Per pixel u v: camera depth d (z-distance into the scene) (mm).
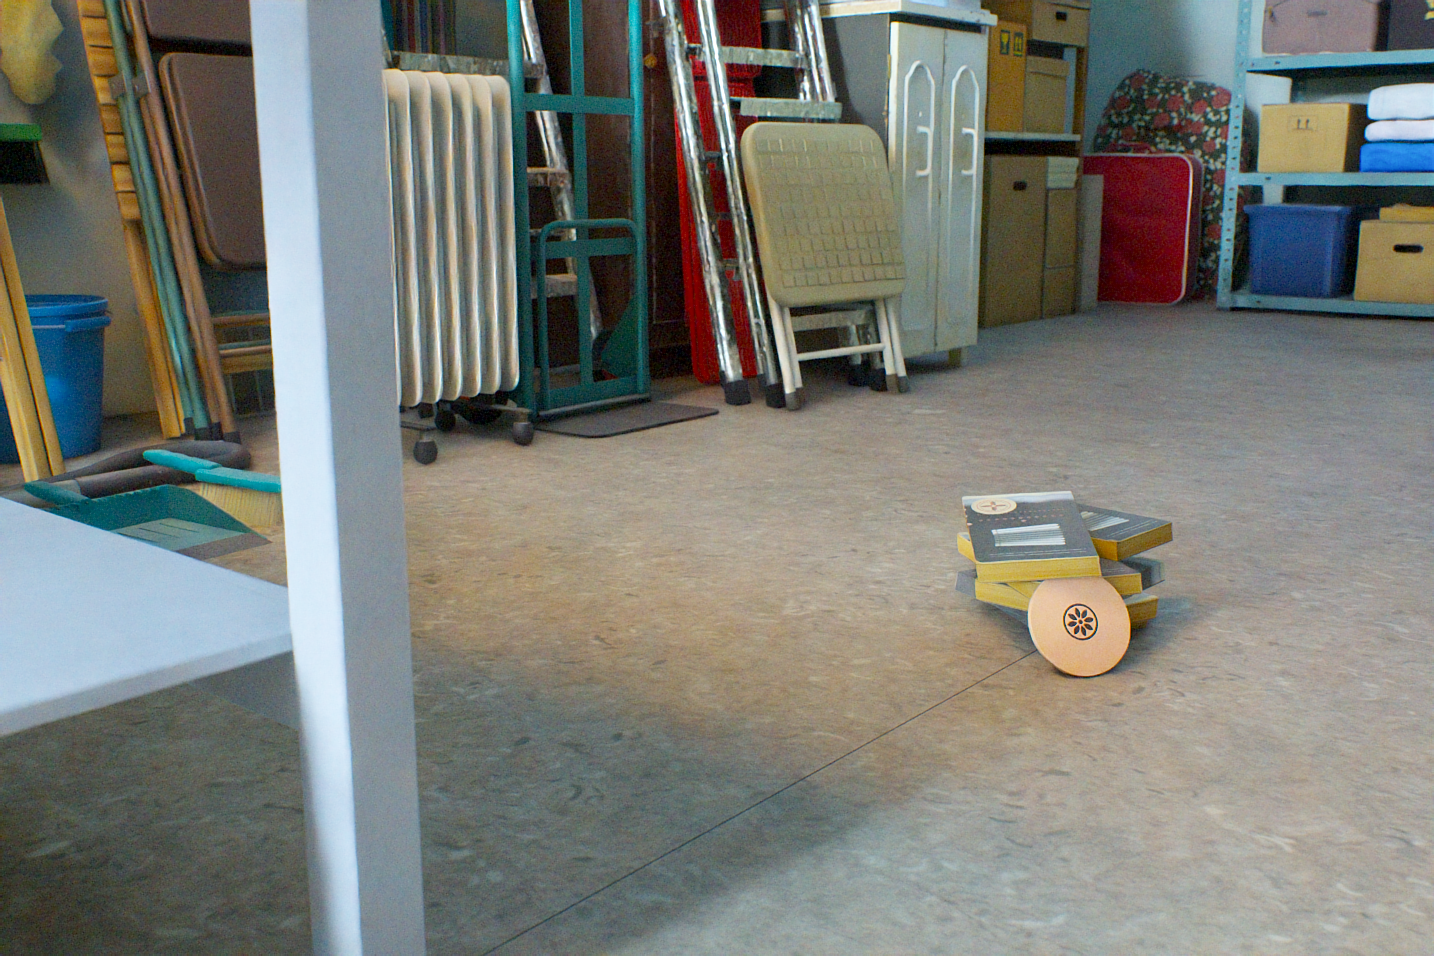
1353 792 1067
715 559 1712
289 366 672
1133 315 4577
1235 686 1286
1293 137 4493
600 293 3170
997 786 1079
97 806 1049
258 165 2448
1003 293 4249
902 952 850
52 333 2258
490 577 1639
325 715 700
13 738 1176
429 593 1577
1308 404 2831
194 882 936
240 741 1168
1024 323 4346
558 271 3272
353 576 682
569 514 1939
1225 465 2249
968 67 3193
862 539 1803
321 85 634
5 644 688
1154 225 4827
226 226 2385
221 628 711
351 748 695
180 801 1057
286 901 911
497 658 1366
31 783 1089
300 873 948
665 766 1117
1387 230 4365
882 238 2921
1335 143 4420
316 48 629
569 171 3189
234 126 2424
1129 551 1408
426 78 2217
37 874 947
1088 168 4909
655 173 3059
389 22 2924
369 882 715
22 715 611
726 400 2848
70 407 2311
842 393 2988
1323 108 4425
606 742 1164
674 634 1435
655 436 2509
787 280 2726
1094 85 5629
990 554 1336
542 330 2576
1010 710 1230
